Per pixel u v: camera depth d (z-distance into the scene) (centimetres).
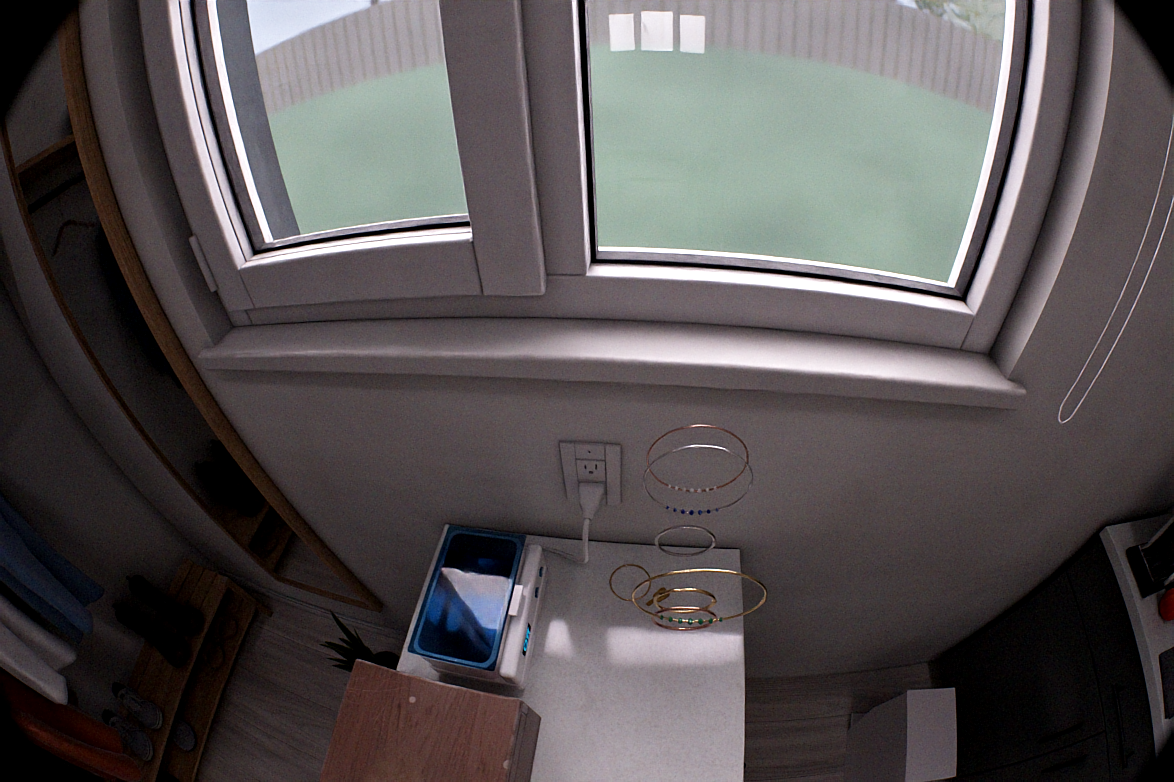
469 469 57.6
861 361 39.1
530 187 34.1
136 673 81.4
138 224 34.2
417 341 44.0
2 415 45.9
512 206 35.3
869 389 38.3
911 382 37.0
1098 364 31.6
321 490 68.9
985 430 41.8
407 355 42.7
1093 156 18.3
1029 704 59.7
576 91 29.9
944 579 68.4
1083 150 19.3
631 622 56.1
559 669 51.6
